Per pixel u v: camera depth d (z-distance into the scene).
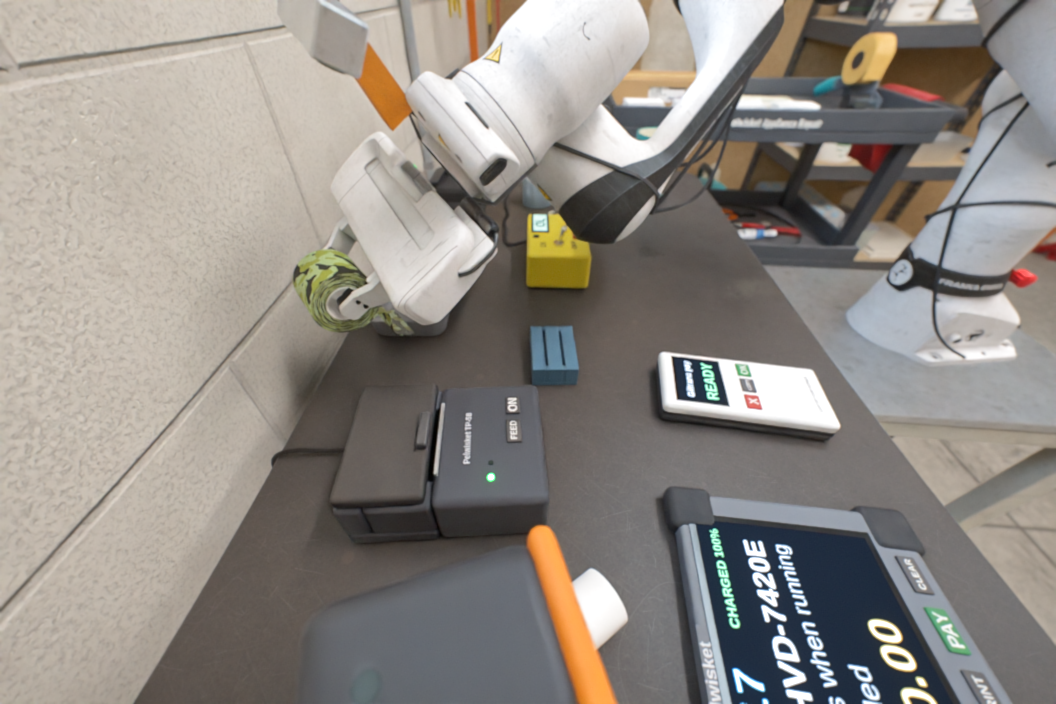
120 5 0.260
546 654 0.137
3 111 0.207
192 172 0.310
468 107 0.263
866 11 1.530
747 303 0.552
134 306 0.270
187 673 0.253
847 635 0.258
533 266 0.539
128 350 0.267
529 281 0.556
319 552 0.305
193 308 0.314
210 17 0.325
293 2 0.220
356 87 0.570
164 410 0.294
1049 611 0.959
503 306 0.536
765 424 0.384
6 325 0.209
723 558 0.290
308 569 0.296
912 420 0.569
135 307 0.270
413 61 0.768
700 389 0.398
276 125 0.403
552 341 0.450
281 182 0.414
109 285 0.254
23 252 0.215
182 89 0.301
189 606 0.324
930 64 1.793
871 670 0.246
